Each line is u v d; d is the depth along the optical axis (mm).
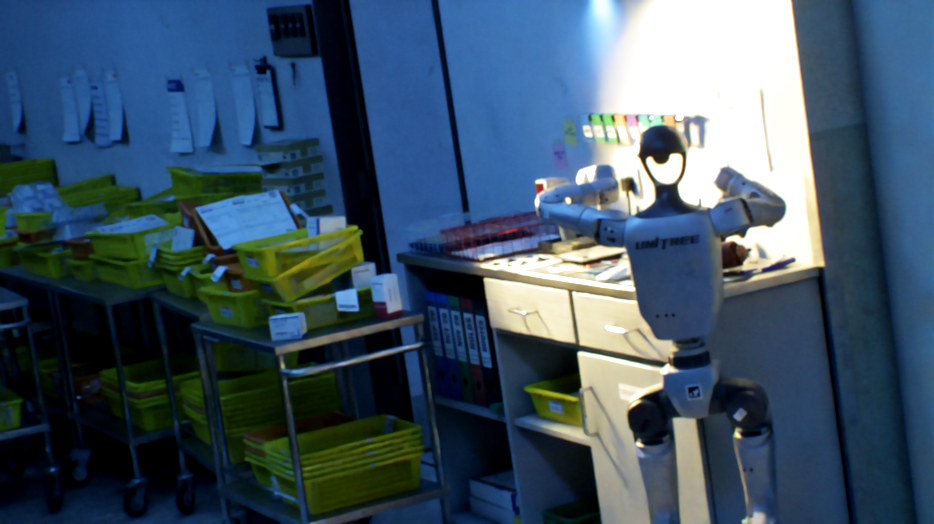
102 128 10871
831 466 5851
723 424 5710
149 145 10324
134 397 8295
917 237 5707
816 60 5733
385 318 6813
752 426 5463
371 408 8602
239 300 7011
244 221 7719
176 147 9927
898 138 5698
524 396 6685
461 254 6809
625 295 5880
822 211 5764
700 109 6154
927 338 5749
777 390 5770
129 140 10565
